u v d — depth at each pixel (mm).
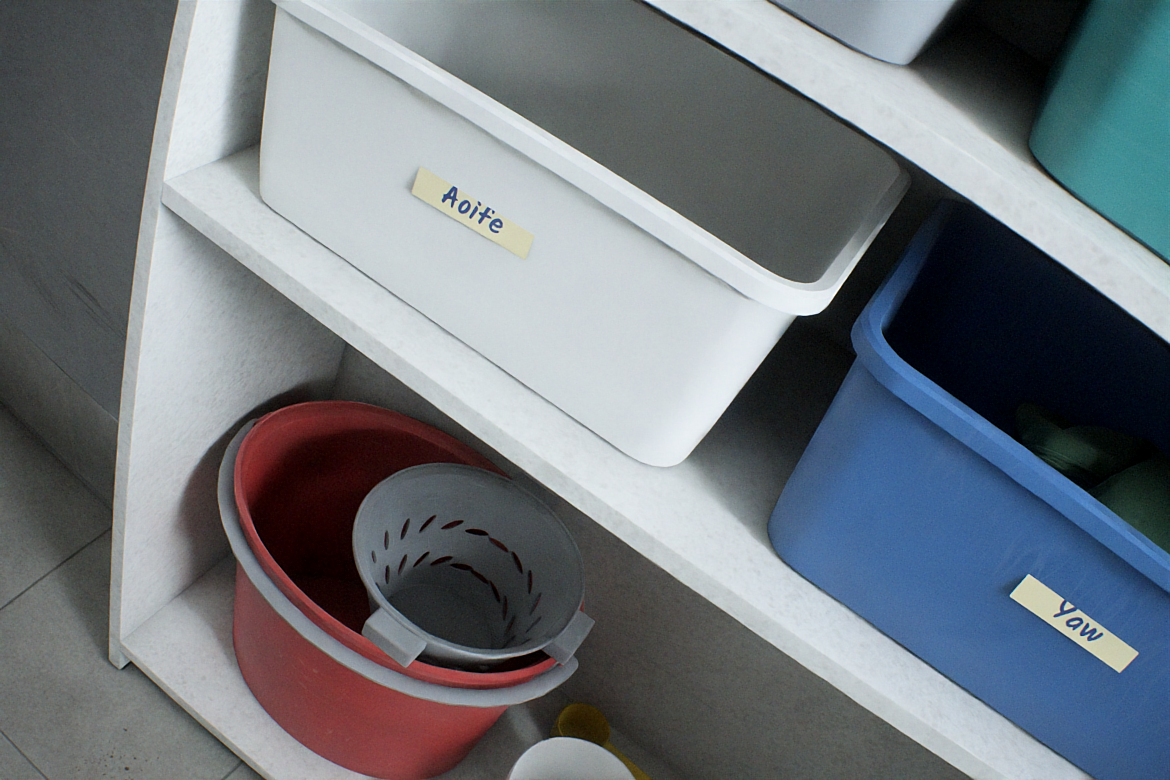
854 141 764
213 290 829
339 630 865
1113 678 550
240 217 686
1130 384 735
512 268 622
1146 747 559
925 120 448
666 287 576
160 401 853
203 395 916
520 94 863
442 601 1063
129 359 793
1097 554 519
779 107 778
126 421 835
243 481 949
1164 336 427
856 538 597
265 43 690
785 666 1049
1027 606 555
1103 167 442
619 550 1082
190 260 773
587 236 584
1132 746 564
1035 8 674
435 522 1038
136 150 914
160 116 658
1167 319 424
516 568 1044
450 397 643
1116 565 516
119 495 895
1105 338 732
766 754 1119
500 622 1049
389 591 1038
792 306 542
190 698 1027
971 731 592
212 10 617
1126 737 564
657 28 793
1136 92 416
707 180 825
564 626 931
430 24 809
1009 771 578
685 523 635
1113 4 411
